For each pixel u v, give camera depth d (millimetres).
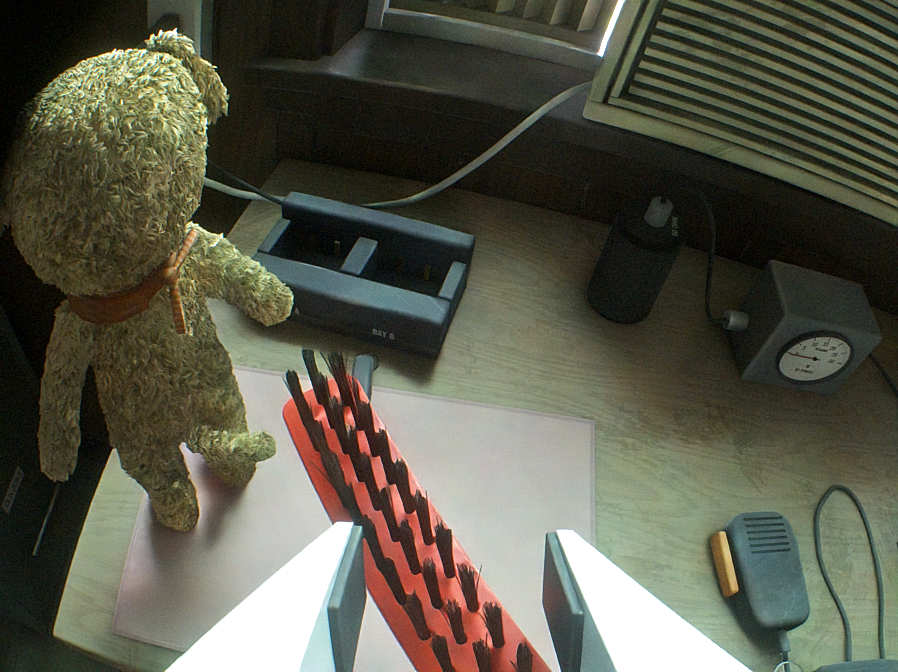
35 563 742
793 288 540
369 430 140
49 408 180
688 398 549
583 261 594
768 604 436
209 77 177
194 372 244
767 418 570
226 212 578
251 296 262
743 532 458
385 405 435
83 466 923
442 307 449
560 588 111
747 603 440
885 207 545
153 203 157
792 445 564
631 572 444
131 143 134
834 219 598
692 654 88
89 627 265
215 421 286
